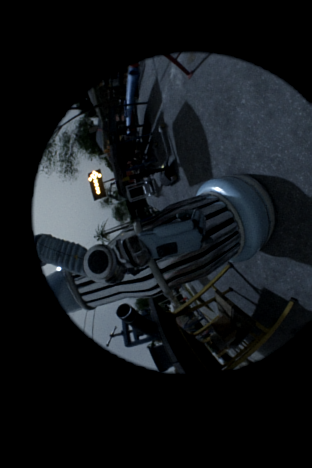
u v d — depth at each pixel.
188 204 0.391
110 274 0.120
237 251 0.425
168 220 0.349
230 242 0.360
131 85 1.383
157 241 0.183
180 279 0.303
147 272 0.267
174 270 0.296
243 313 0.471
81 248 0.123
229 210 0.390
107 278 0.115
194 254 0.306
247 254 0.411
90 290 0.201
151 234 0.183
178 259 0.301
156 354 0.282
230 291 1.046
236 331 0.574
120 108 4.006
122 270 0.159
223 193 0.425
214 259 0.355
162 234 0.187
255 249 0.384
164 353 0.297
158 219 0.345
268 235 0.411
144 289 0.254
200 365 0.251
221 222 0.357
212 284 0.843
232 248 0.386
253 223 0.353
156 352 0.296
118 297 0.240
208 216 0.382
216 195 0.438
